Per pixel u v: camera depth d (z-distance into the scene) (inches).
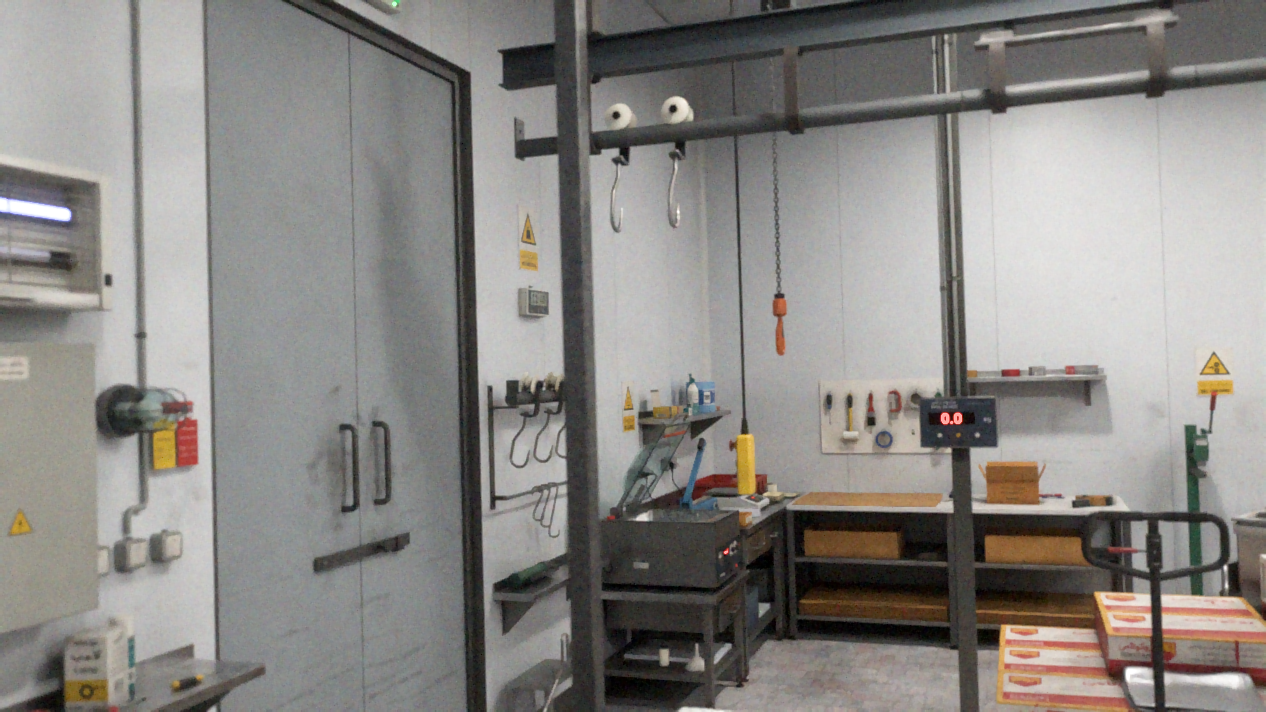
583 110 100.50
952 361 146.11
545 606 200.47
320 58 144.48
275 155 134.95
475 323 178.83
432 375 169.21
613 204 133.37
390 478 152.27
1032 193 277.85
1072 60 274.94
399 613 157.99
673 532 213.86
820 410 295.45
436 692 167.06
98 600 96.22
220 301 124.72
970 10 122.39
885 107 124.45
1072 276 274.37
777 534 258.62
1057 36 118.44
